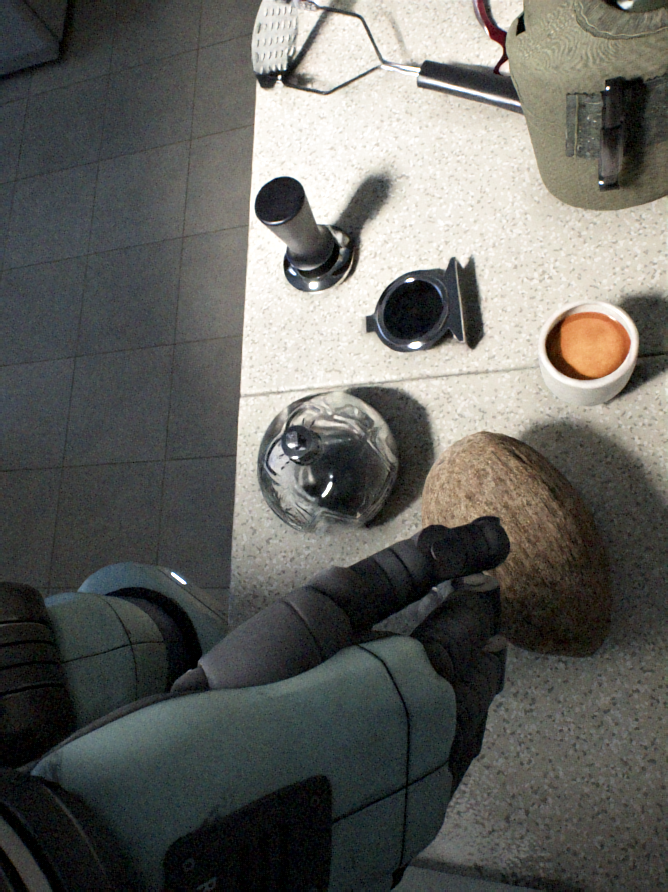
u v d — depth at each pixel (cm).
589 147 42.8
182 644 64.9
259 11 56.5
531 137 45.9
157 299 179.2
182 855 13.6
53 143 206.9
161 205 186.7
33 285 195.1
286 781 15.2
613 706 42.8
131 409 173.2
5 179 210.0
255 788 14.8
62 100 210.4
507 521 37.9
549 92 39.7
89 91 207.4
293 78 63.8
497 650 22.6
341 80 61.9
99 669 56.0
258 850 14.8
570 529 37.9
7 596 49.4
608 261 49.8
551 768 43.1
